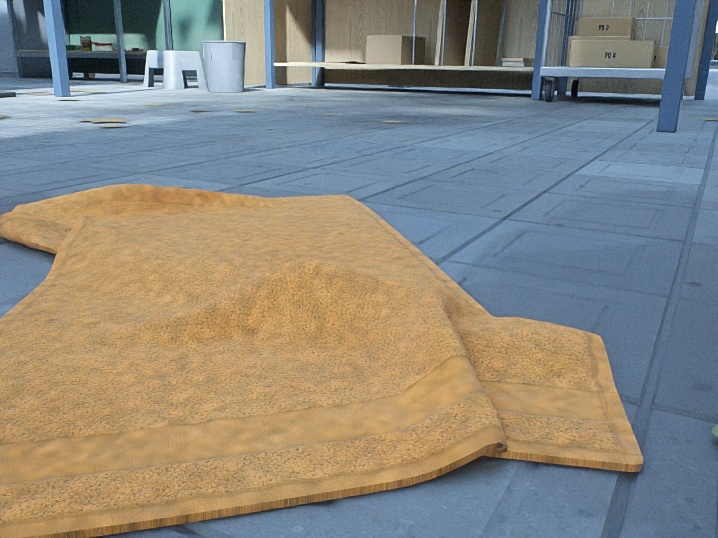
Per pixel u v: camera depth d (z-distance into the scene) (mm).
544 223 771
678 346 438
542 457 305
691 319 485
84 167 1110
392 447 307
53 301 485
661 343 452
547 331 408
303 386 364
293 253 615
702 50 3584
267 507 270
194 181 996
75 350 405
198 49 5126
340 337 413
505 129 1858
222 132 1670
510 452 307
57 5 2898
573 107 2855
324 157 1265
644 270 600
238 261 588
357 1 4489
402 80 4480
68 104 2553
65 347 409
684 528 265
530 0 3958
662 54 3138
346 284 442
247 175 1056
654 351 434
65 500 268
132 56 5409
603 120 2213
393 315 422
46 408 338
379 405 345
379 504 277
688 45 1767
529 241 691
